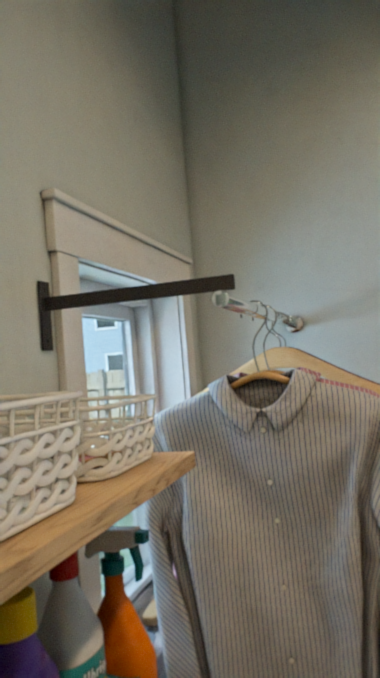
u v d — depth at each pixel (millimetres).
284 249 1638
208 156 1712
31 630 544
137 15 1426
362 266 1571
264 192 1658
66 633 635
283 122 1644
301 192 1625
